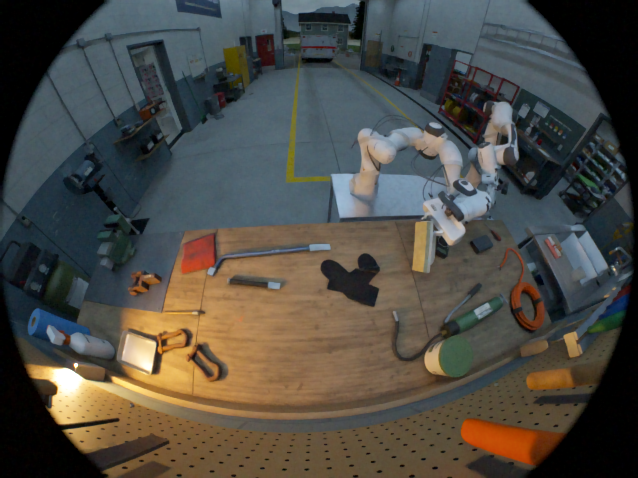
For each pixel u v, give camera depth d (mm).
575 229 884
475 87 3423
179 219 2032
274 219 2023
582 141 1277
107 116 1392
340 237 799
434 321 593
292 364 527
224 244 774
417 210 1099
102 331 499
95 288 601
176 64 2452
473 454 88
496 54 2338
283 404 453
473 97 3222
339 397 468
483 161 668
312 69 8220
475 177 1022
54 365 184
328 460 146
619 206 842
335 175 1264
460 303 604
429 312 614
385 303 641
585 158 2696
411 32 5106
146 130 2198
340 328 595
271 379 497
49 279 629
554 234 841
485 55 2647
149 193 2349
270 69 8527
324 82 5939
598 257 746
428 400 367
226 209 2110
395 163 2683
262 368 515
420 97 5634
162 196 2290
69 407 92
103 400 170
